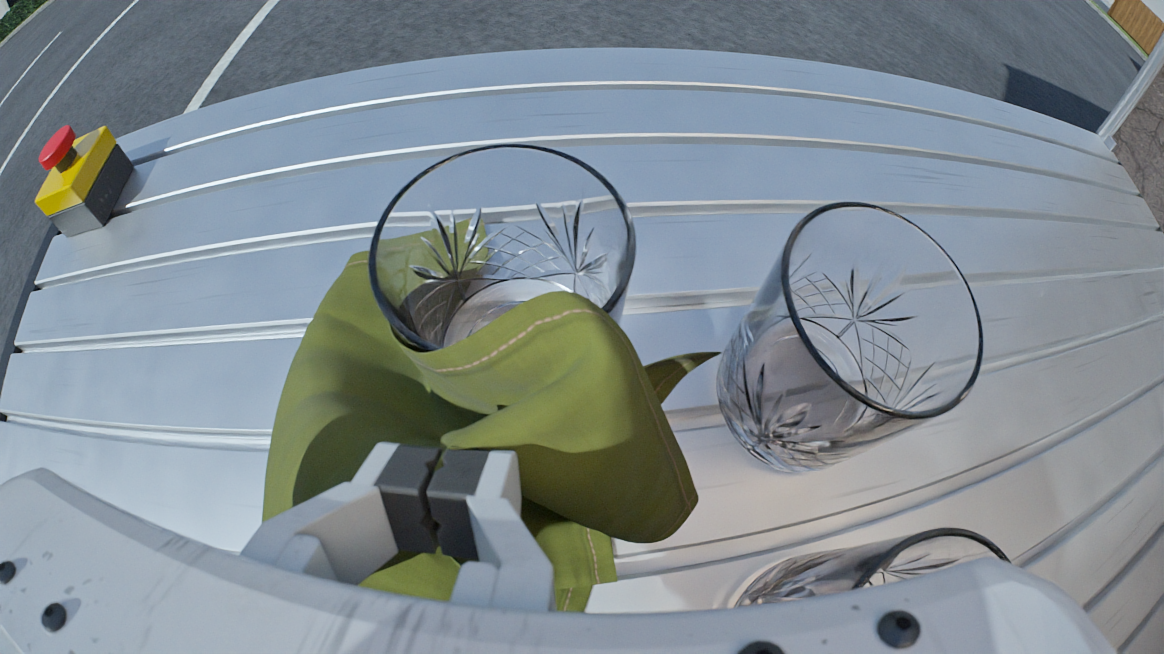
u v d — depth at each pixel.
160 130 0.304
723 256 0.258
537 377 0.129
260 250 0.258
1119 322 0.261
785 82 0.351
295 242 0.258
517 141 0.296
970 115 0.372
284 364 0.212
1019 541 0.180
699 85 0.340
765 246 0.264
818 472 0.202
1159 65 0.283
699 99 0.328
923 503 0.203
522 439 0.102
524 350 0.123
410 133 0.295
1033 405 0.221
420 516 0.085
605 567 0.176
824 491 0.198
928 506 0.193
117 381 0.193
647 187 0.280
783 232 0.270
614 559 0.192
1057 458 0.204
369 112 0.306
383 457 0.091
